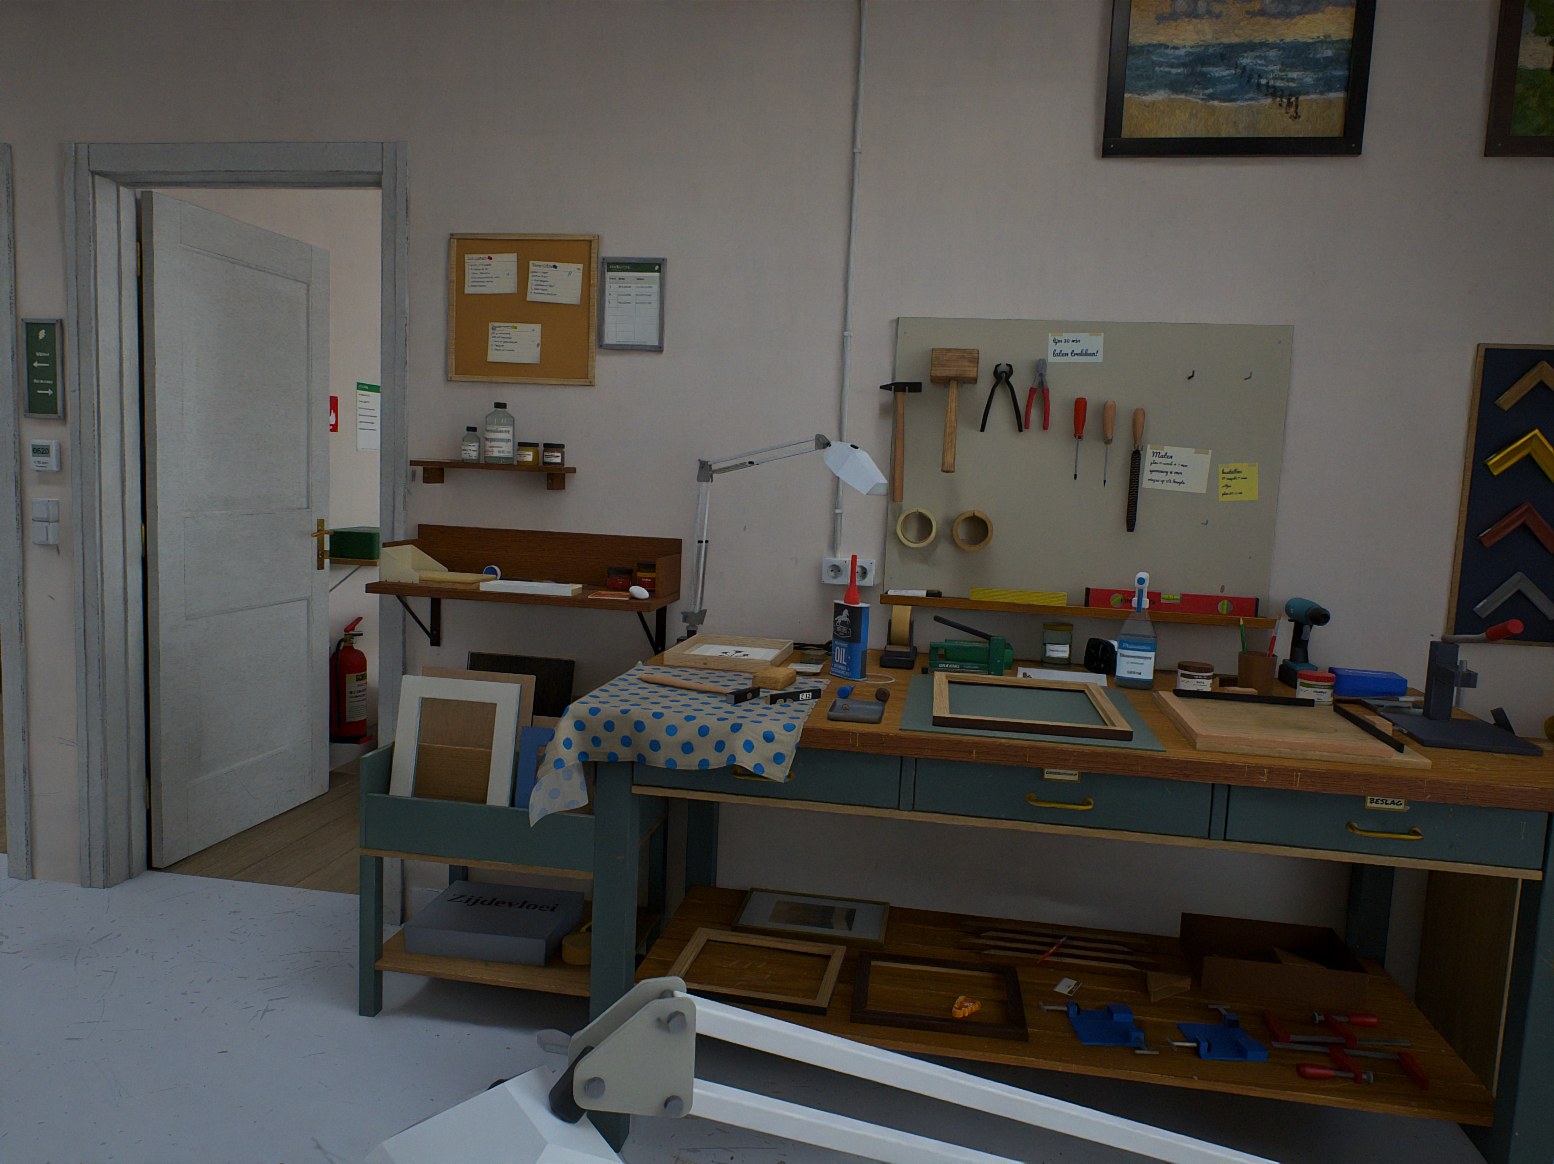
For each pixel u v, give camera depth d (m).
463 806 2.499
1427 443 2.551
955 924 2.659
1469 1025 2.392
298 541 3.980
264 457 3.772
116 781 3.270
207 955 2.869
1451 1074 2.069
